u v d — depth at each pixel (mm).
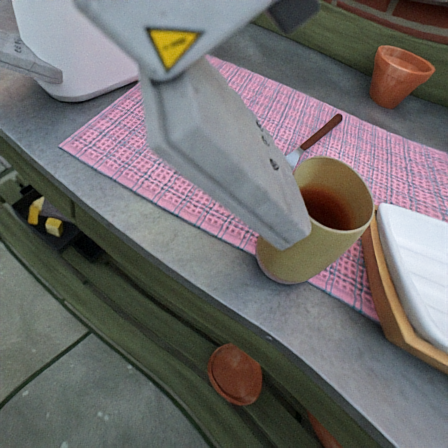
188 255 290
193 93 125
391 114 421
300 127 415
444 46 404
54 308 978
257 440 531
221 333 323
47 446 642
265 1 111
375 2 474
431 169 326
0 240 1205
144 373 777
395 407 179
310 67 540
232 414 558
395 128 395
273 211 144
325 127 389
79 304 819
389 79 407
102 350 847
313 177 258
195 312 345
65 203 468
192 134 115
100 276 892
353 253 255
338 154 366
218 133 122
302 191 270
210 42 122
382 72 417
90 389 742
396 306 190
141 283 865
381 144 368
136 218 330
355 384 185
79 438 652
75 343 874
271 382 596
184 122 118
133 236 313
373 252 225
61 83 452
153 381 754
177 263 285
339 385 184
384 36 463
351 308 219
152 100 132
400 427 173
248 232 299
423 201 291
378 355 196
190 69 144
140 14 117
